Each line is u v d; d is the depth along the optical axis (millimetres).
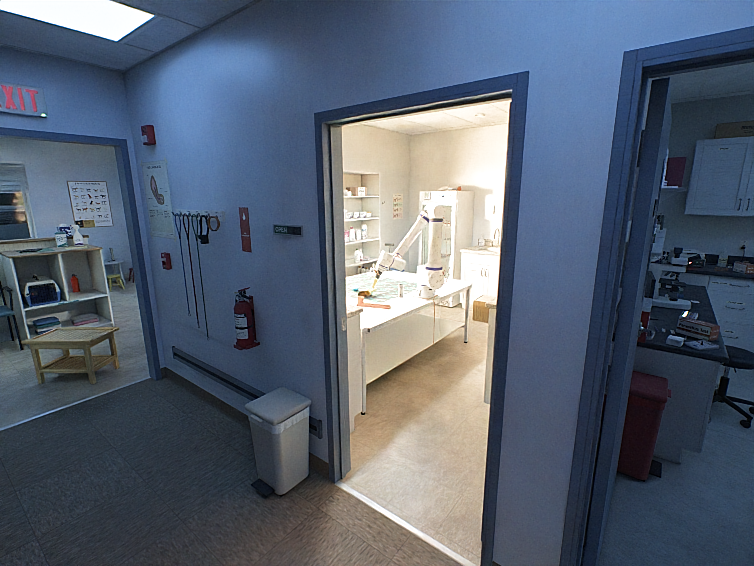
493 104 4170
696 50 968
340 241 2011
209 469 2374
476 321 5102
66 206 6993
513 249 1347
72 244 4914
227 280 2607
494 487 1575
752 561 1757
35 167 6586
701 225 4229
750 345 3713
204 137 2460
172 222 2951
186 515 2033
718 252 4183
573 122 1174
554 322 1318
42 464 2429
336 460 2232
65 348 3390
